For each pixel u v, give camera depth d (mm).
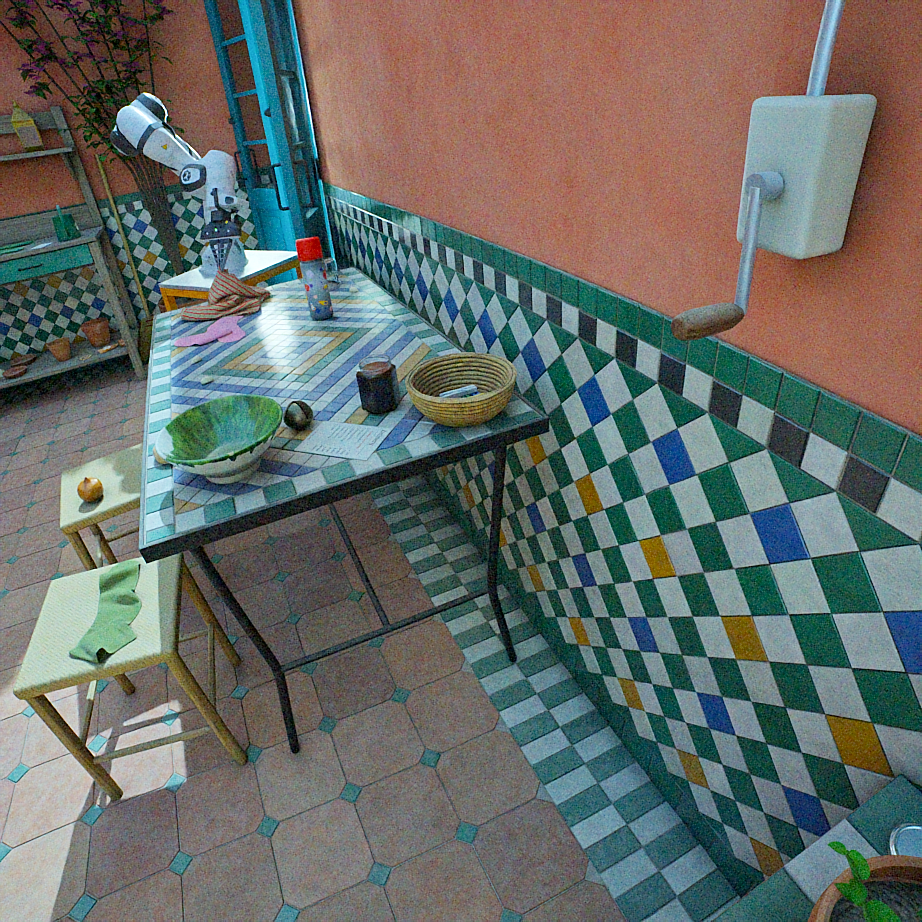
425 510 2056
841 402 541
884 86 418
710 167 602
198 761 1298
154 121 1633
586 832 1112
